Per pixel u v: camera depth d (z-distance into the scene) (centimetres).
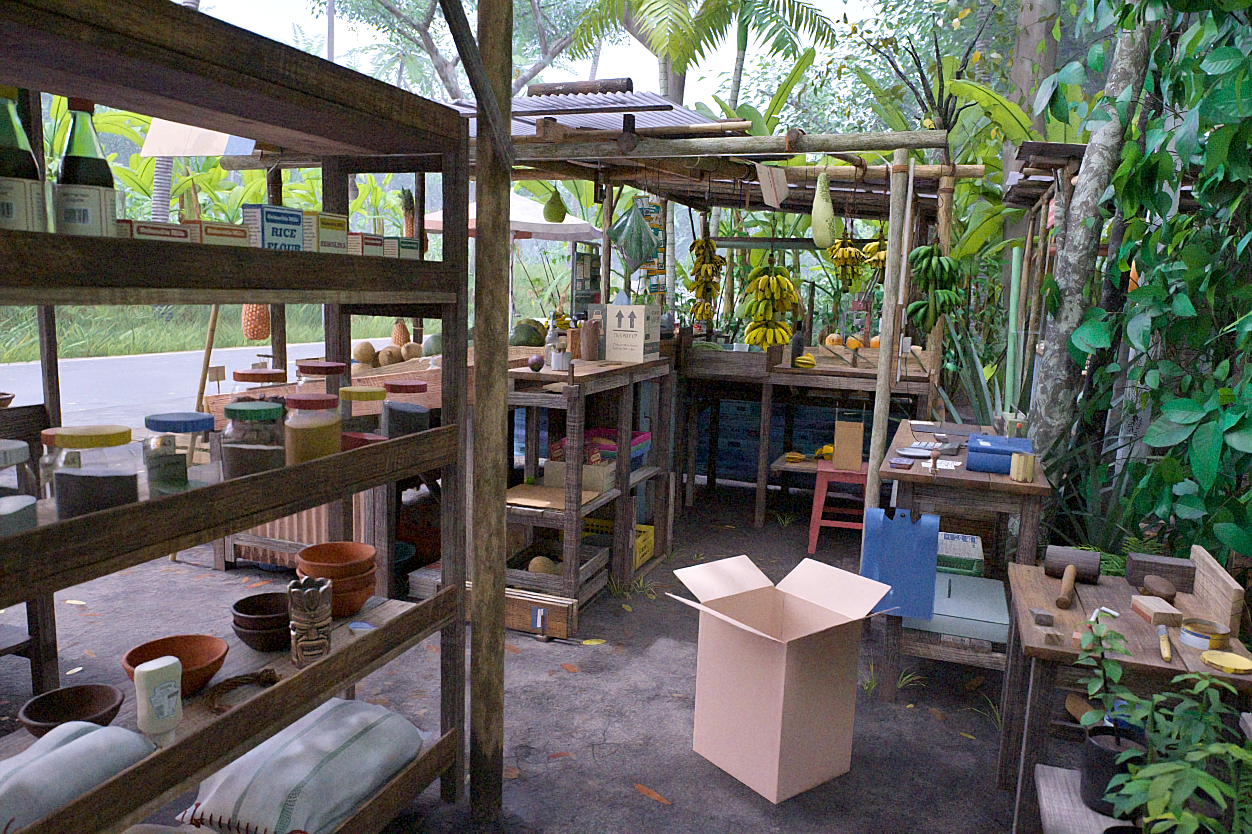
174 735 152.9
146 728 148.5
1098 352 460.8
